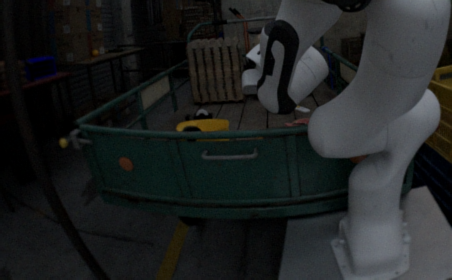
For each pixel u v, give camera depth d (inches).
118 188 22.99
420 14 11.04
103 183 22.65
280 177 24.00
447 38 158.42
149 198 22.93
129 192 22.88
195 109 57.46
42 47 79.14
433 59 12.22
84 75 121.82
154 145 23.39
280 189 23.99
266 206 24.66
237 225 45.81
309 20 18.33
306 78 23.91
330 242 19.68
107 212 42.73
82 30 92.66
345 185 24.33
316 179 24.18
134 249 32.79
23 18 68.20
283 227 44.95
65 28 84.53
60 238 27.17
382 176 17.16
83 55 91.53
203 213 23.90
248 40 141.40
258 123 48.13
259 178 23.90
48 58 64.88
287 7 18.94
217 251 36.86
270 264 33.68
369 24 13.52
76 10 89.44
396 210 17.30
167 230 41.49
